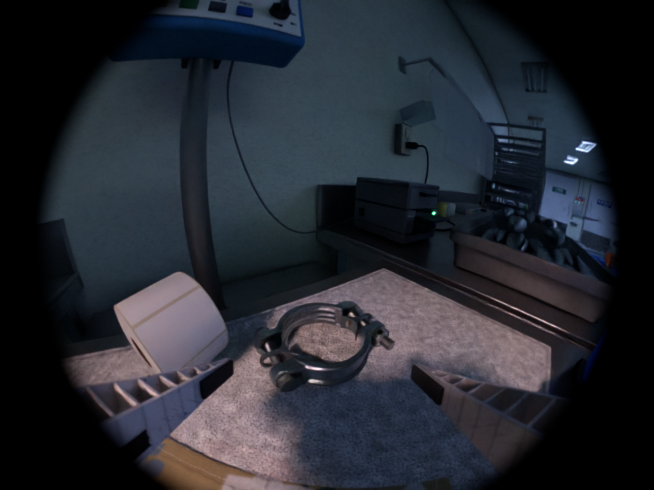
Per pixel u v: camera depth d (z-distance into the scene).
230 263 0.490
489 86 1.497
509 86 1.475
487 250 0.282
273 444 0.086
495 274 0.287
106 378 0.087
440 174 1.026
